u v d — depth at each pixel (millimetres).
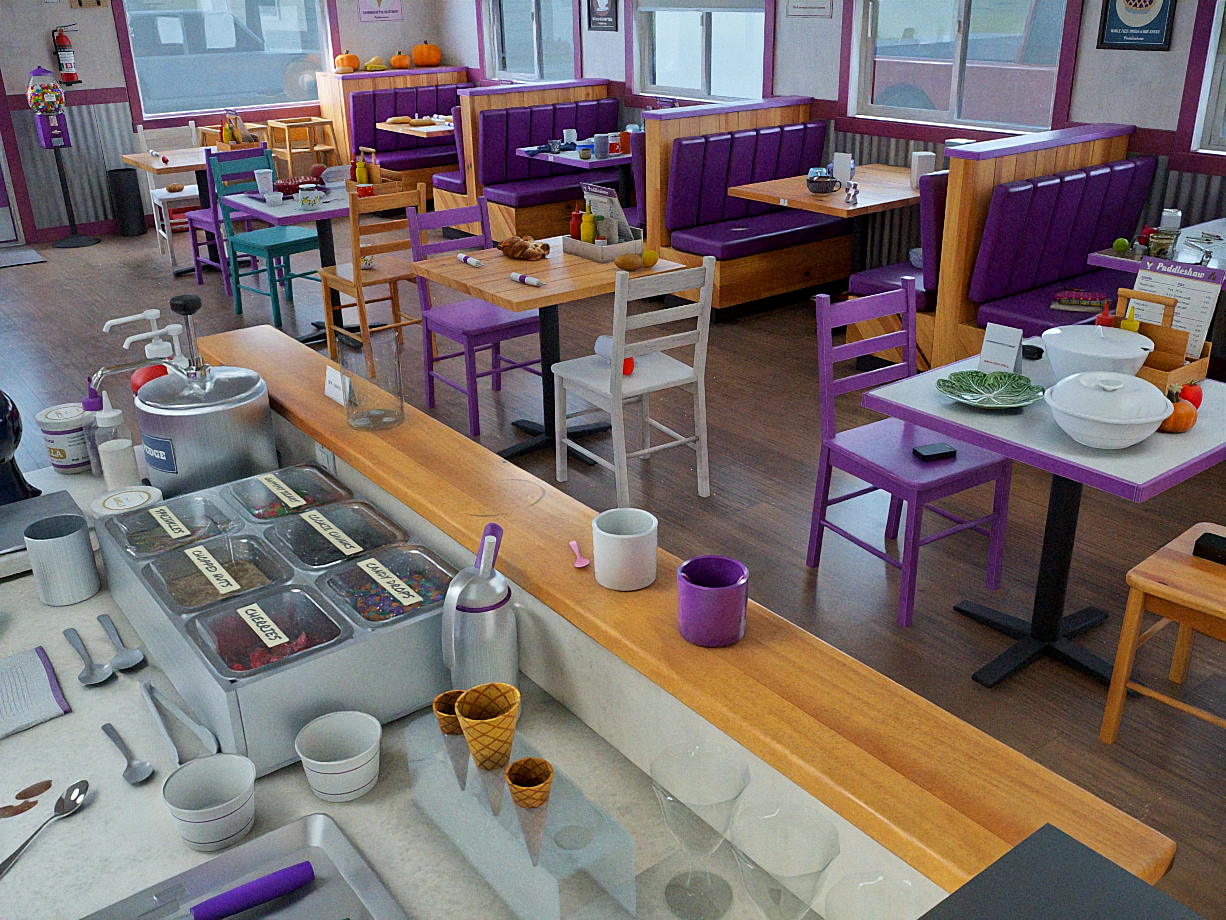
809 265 6305
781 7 6632
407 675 1364
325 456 1839
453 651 1276
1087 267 5083
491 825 1200
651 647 1167
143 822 1216
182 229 8645
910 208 6248
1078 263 5017
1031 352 3080
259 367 2050
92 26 8216
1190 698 2888
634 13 7710
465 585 1271
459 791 1252
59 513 1818
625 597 1262
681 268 4170
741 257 5969
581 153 6663
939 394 2861
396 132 9245
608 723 1317
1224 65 4827
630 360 3900
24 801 1251
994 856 882
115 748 1336
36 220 8371
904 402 2813
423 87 9213
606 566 1268
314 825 1182
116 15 8273
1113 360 2675
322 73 9186
